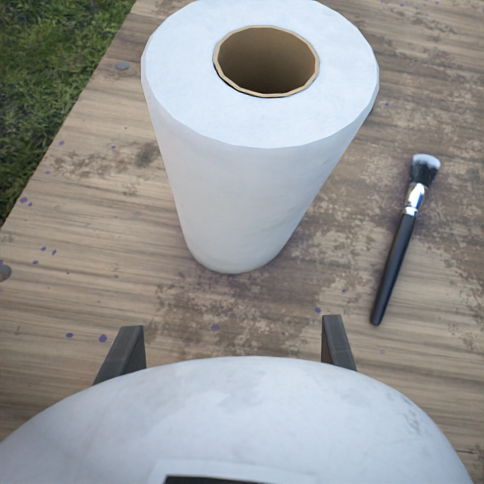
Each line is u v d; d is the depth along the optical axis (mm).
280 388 59
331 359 84
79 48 1157
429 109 524
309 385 61
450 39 603
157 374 62
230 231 244
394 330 375
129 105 451
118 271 361
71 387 313
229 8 182
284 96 165
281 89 218
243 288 372
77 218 378
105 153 416
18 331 325
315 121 158
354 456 51
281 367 64
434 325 384
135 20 517
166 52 164
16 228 365
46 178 393
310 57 180
